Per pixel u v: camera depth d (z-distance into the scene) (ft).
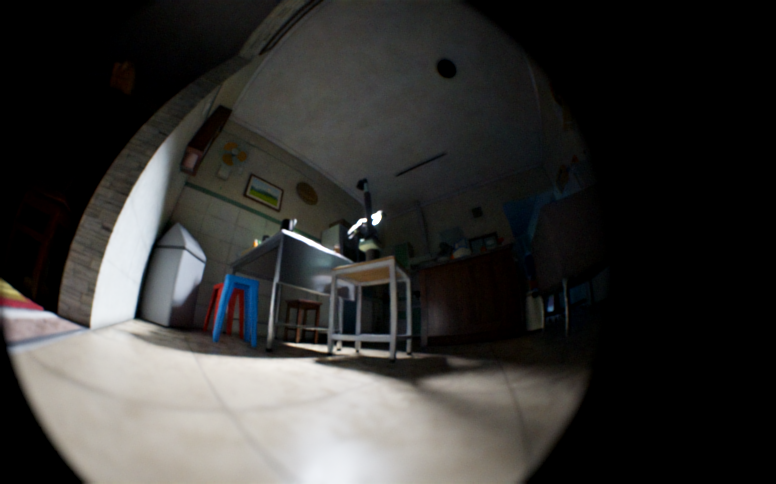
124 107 1.210
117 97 1.030
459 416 0.562
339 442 0.570
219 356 2.130
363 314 9.068
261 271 6.790
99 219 1.232
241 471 0.327
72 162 0.769
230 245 6.874
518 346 1.651
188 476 0.222
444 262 5.081
